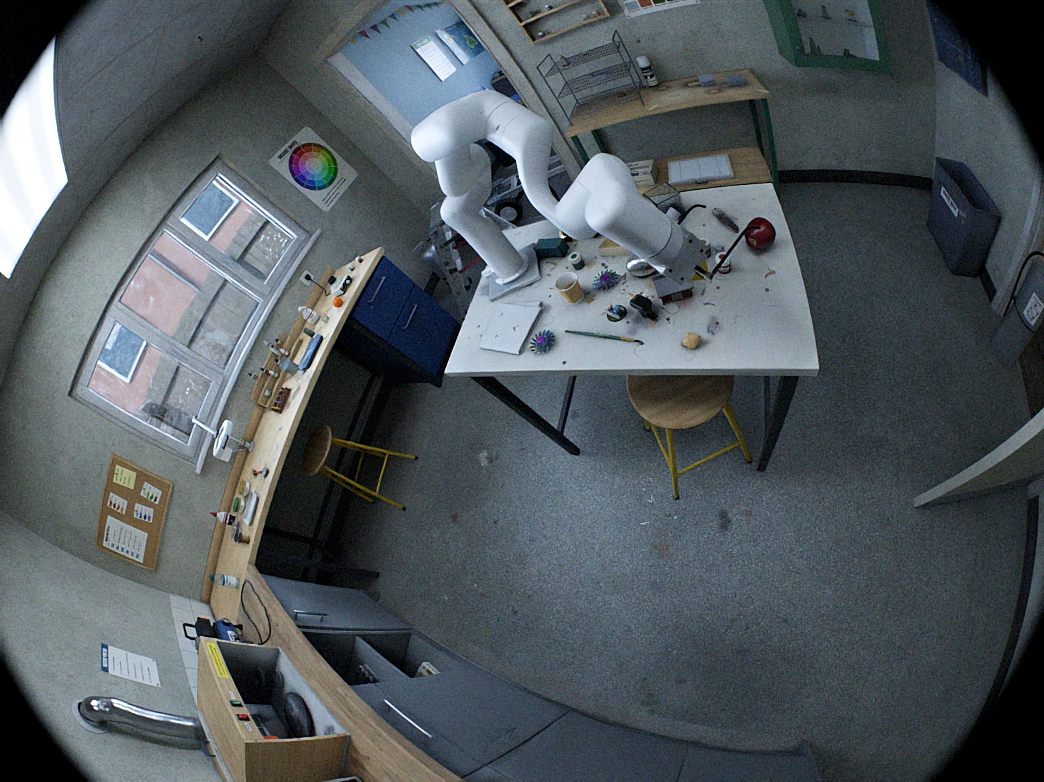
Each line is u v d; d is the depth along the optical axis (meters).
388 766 0.515
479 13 1.222
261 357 1.929
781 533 1.028
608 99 1.562
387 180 2.637
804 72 0.899
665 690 0.965
